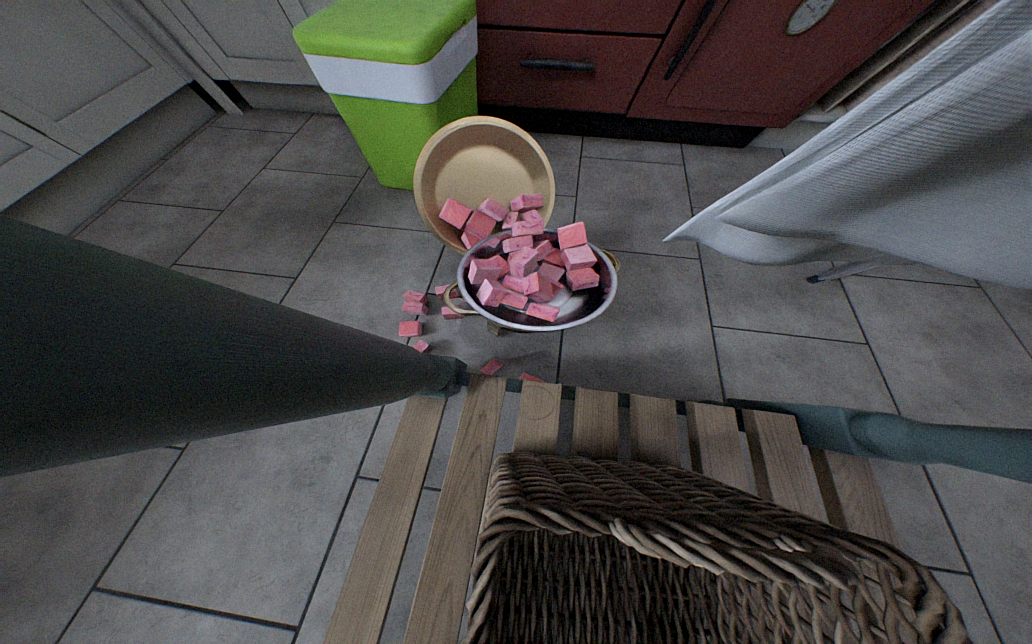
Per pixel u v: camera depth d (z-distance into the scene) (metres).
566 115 0.853
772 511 0.178
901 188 0.072
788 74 0.634
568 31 0.621
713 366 0.554
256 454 0.481
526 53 0.662
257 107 0.991
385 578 0.256
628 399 0.348
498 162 0.433
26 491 0.455
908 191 0.073
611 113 0.805
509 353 0.566
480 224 0.443
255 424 0.070
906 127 0.056
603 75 0.686
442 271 0.662
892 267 0.670
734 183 0.810
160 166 0.843
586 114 0.842
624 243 0.704
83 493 0.454
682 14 0.560
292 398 0.072
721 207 0.110
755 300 0.625
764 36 0.575
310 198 0.778
